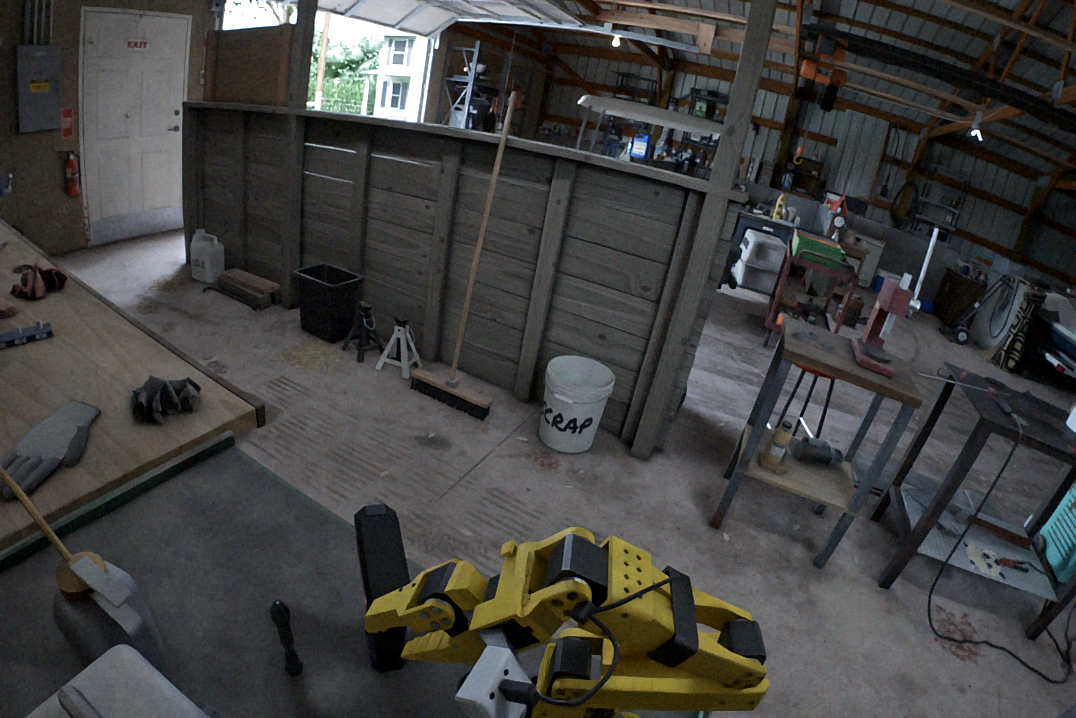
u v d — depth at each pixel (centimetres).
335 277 300.1
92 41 297.0
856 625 163.9
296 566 49.5
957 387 439.0
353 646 42.9
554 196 229.0
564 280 245.4
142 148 380.1
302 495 59.6
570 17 532.9
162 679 22.0
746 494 231.4
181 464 56.8
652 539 195.5
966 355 566.5
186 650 37.4
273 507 56.0
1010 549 176.8
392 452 215.7
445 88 737.6
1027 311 516.1
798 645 154.6
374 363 281.1
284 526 53.9
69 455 56.1
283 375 252.0
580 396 222.1
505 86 779.1
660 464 243.0
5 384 65.6
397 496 192.5
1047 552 191.8
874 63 640.5
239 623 41.6
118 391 72.8
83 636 27.8
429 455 218.9
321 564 50.5
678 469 241.6
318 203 301.6
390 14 559.2
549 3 480.7
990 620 166.9
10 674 28.3
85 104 315.7
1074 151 547.1
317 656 41.0
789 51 487.3
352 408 238.8
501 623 26.5
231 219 344.0
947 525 181.3
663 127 940.6
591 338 249.3
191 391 71.4
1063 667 140.7
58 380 70.8
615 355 246.6
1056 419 159.8
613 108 407.3
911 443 208.3
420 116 714.6
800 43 487.6
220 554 48.0
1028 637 156.0
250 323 296.2
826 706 132.4
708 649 27.3
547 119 1055.1
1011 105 317.6
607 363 249.9
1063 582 174.2
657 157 838.5
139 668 21.7
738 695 28.7
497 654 24.1
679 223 212.9
